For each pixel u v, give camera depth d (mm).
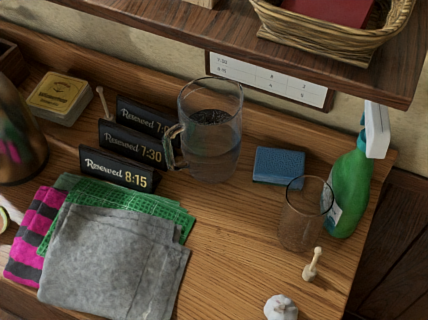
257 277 763
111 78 966
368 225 814
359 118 801
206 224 817
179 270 762
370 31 459
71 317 895
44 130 935
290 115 870
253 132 906
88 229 752
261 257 782
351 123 819
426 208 919
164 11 568
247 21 557
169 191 854
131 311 706
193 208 835
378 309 1392
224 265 775
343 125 831
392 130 790
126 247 737
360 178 683
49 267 721
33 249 761
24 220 794
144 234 757
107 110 901
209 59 822
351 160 681
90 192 812
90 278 715
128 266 725
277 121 849
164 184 863
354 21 499
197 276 765
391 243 1074
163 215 805
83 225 756
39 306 979
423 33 542
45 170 882
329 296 745
